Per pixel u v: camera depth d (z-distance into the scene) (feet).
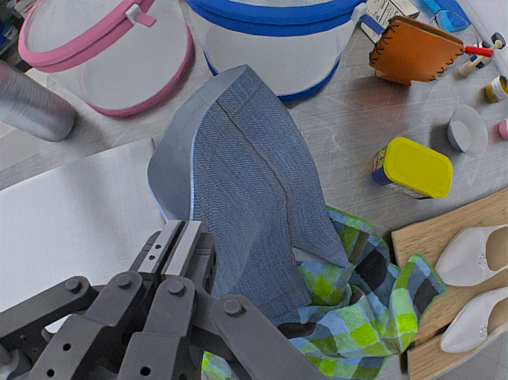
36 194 1.054
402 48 0.830
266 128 0.807
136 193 1.036
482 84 1.075
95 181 1.051
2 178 1.095
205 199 0.520
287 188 0.874
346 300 0.851
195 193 0.461
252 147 0.780
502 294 0.762
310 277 0.929
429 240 0.910
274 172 0.834
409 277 0.823
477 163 1.016
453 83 1.078
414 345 0.912
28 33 0.647
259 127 0.791
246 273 0.939
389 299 0.873
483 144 0.943
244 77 0.741
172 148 0.981
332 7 0.562
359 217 0.916
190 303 0.222
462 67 1.061
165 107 1.100
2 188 1.086
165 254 0.295
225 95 0.700
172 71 1.017
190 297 0.228
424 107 1.063
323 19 0.581
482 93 1.067
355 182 1.026
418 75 0.956
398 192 1.014
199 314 0.228
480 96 1.065
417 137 1.044
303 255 0.955
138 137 1.085
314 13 0.562
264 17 0.566
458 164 1.019
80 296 0.215
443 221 0.918
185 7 1.183
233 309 0.211
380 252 0.924
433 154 0.868
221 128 0.693
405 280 0.817
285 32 0.617
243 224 0.702
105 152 1.061
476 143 0.982
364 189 1.021
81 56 0.627
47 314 0.185
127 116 1.102
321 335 0.839
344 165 1.037
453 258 0.825
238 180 0.724
